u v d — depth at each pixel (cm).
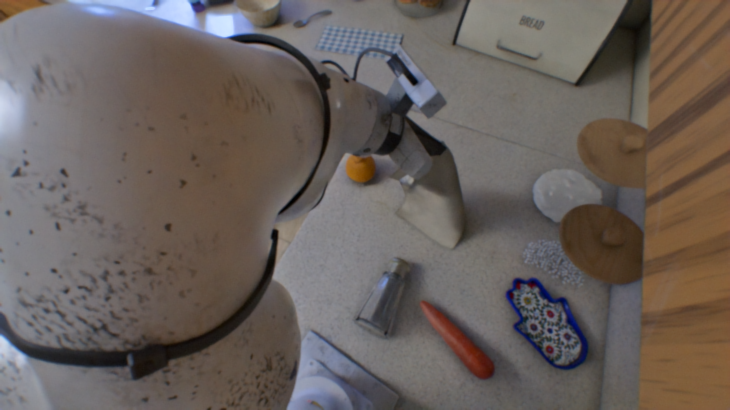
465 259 58.5
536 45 78.8
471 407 47.1
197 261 6.9
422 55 87.7
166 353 7.0
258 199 8.1
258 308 9.9
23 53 5.5
